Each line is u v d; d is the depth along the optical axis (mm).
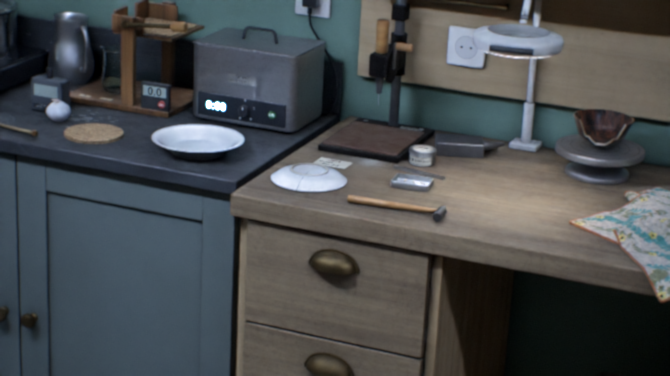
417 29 3154
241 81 3119
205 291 2945
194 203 2895
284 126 3108
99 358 3108
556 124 3117
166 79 3386
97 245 3025
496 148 3108
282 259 2763
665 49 2961
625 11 2970
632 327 3184
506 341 3278
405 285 2678
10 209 3074
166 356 3039
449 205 2747
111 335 3078
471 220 2675
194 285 2961
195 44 3141
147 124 3150
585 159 2877
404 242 2640
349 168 2930
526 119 3096
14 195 3059
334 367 2765
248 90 3120
